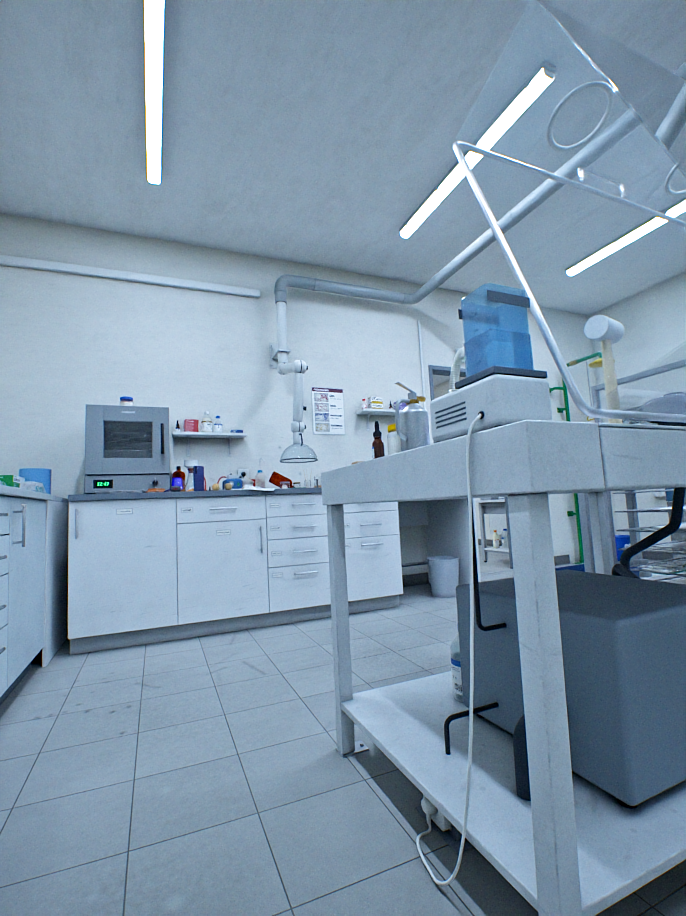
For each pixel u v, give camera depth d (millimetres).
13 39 1967
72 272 3243
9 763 1351
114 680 2029
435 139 2687
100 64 2115
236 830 1032
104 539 2515
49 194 2970
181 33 1998
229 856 952
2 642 1654
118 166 2767
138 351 3385
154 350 3432
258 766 1295
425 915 789
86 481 2699
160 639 2626
